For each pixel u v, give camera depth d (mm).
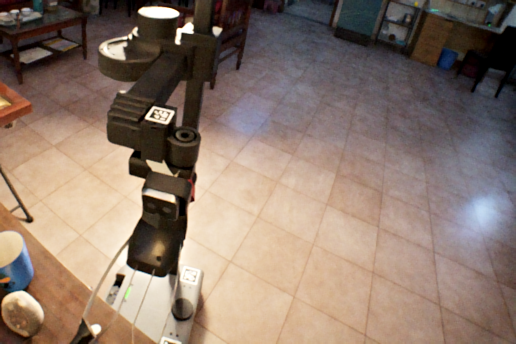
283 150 2012
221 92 2621
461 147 2267
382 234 1445
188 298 951
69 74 2568
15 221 711
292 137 2156
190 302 926
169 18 591
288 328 1018
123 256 1215
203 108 2360
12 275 526
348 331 1017
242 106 2458
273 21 5003
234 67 3122
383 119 2541
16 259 523
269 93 2713
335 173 1853
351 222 1508
